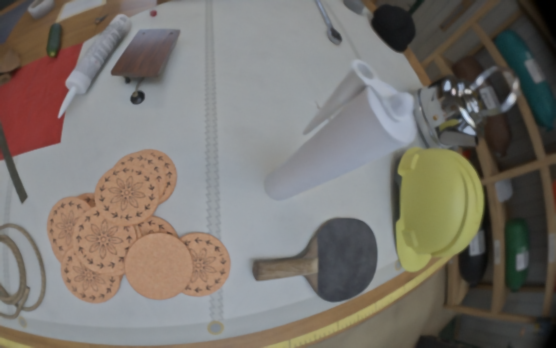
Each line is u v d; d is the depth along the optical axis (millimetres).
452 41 698
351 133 120
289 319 281
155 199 292
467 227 180
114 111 345
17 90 349
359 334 970
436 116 318
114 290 258
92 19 416
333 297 279
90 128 335
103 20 414
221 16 429
